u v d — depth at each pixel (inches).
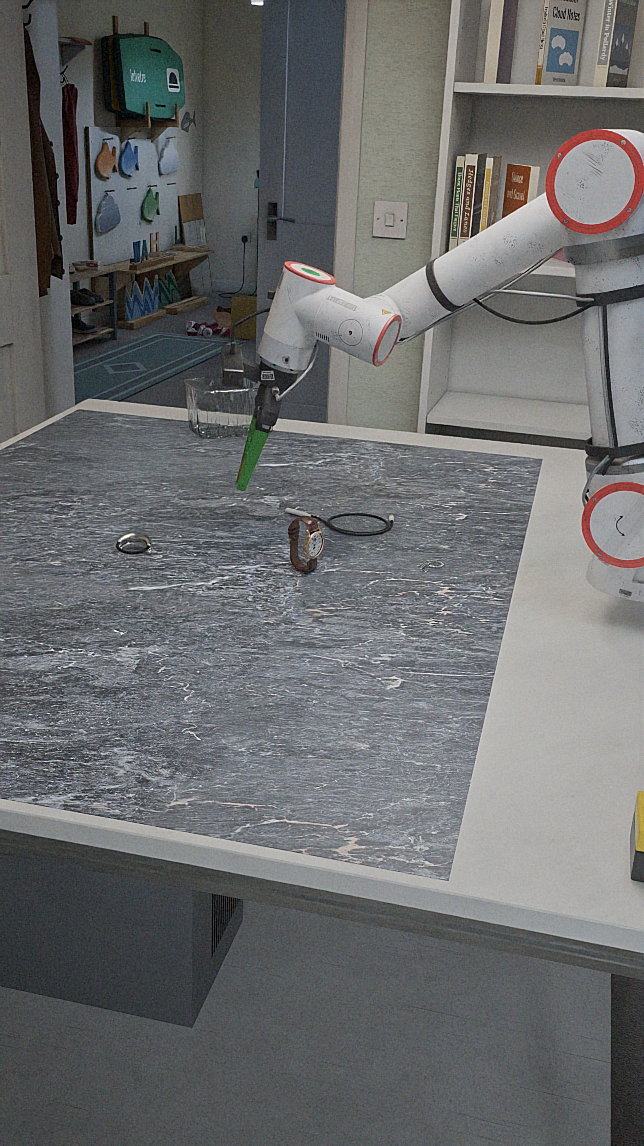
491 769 46.83
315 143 180.88
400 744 48.31
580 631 59.93
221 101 354.61
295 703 51.24
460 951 70.15
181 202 349.30
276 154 182.60
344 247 112.40
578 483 84.51
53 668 53.40
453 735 49.21
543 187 104.69
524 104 102.67
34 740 47.36
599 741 49.36
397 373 116.03
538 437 113.01
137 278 325.83
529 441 113.40
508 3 93.53
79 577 63.70
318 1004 65.51
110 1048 61.89
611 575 64.51
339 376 117.24
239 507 76.05
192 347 285.30
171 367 262.61
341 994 66.32
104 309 309.98
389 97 106.88
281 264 188.72
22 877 62.37
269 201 185.56
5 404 122.91
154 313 318.71
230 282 373.91
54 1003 64.77
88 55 282.83
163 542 69.35
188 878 42.37
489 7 100.71
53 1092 59.07
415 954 69.72
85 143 287.25
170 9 324.60
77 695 51.08
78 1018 63.79
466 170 97.91
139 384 245.36
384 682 53.51
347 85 107.07
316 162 181.88
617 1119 70.28
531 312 108.91
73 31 274.34
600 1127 58.57
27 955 64.38
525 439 113.44
